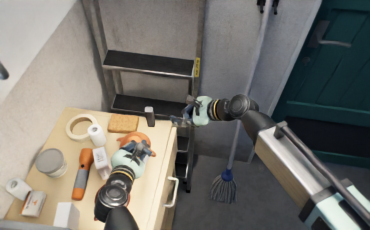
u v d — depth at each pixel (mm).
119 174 611
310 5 920
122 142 877
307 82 1324
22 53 462
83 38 1113
